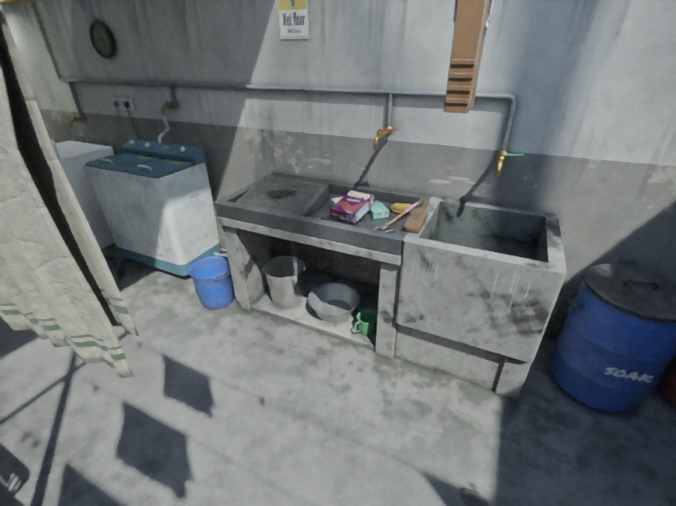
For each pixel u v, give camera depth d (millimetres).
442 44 1734
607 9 1431
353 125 2122
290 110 2258
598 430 1657
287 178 2295
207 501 1420
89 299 418
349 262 2618
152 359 2076
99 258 402
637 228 1731
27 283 487
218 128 2579
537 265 1428
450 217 2056
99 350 514
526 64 1627
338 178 2333
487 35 1641
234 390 1879
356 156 2205
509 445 1601
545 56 1584
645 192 1652
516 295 1504
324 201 2168
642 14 1396
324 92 2106
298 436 1652
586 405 1748
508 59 1647
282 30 2042
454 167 1977
